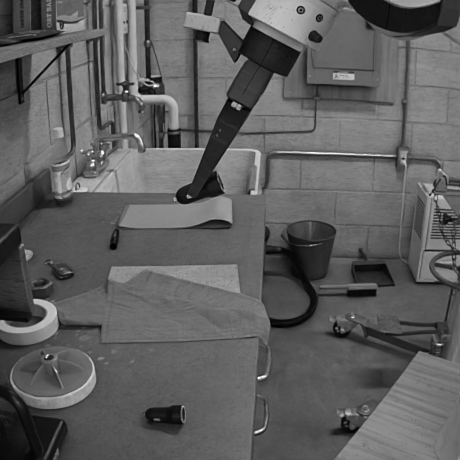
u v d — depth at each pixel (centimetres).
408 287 288.5
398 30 40.9
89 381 76.1
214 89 291.3
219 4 273.3
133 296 100.4
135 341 88.9
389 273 297.2
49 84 155.6
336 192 308.5
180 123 299.8
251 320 92.7
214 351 86.8
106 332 90.6
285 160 303.4
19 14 120.1
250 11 50.9
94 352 86.0
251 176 181.1
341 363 229.2
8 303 59.6
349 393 210.5
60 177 143.7
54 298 101.6
